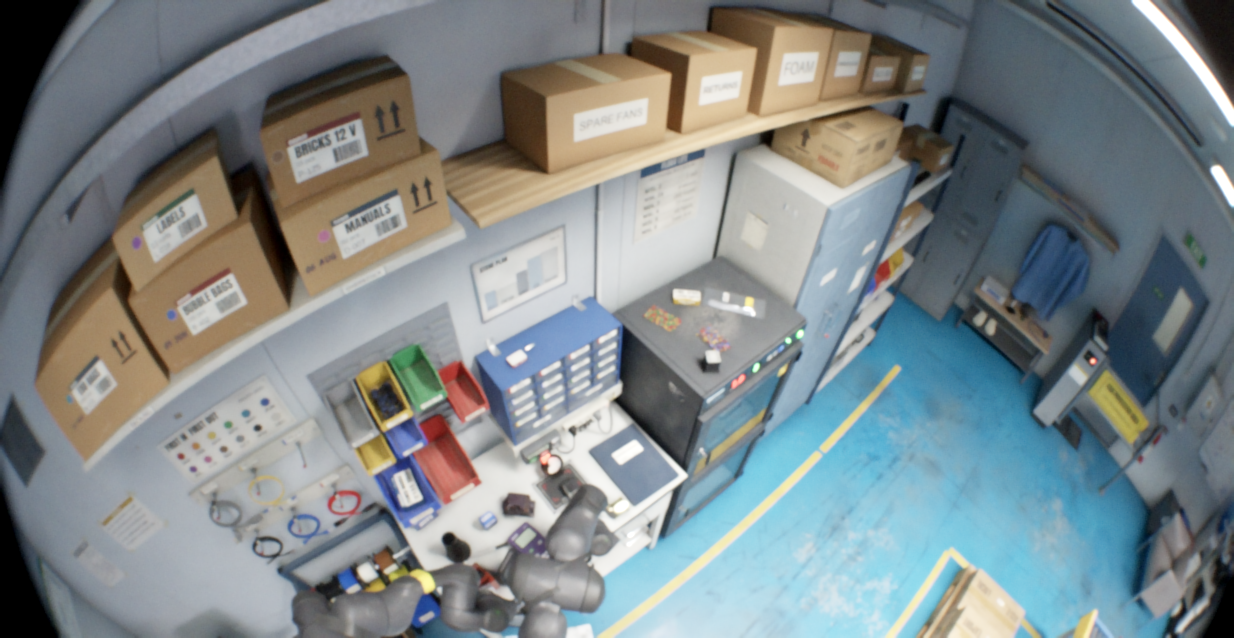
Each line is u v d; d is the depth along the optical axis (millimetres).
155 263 486
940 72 2718
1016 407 3257
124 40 286
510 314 1557
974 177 3017
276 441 1150
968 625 1797
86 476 585
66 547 441
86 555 561
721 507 2714
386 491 1492
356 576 1505
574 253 1581
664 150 1128
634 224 1685
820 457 2954
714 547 2548
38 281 307
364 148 687
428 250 857
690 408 1659
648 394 1853
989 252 3550
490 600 1121
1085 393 2645
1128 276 2332
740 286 1933
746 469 2886
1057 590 2120
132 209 429
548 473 1771
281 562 1429
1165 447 2153
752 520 2662
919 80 1858
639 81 998
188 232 521
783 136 1717
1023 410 3237
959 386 3390
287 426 1167
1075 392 2720
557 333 1634
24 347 276
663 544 2552
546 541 1073
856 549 2529
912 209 2405
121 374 480
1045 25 1991
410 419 1432
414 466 1579
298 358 1090
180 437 883
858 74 1557
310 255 702
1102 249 2436
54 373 307
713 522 2650
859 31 1413
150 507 851
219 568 1186
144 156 508
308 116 587
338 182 694
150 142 505
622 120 1045
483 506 1724
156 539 898
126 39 290
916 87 1878
